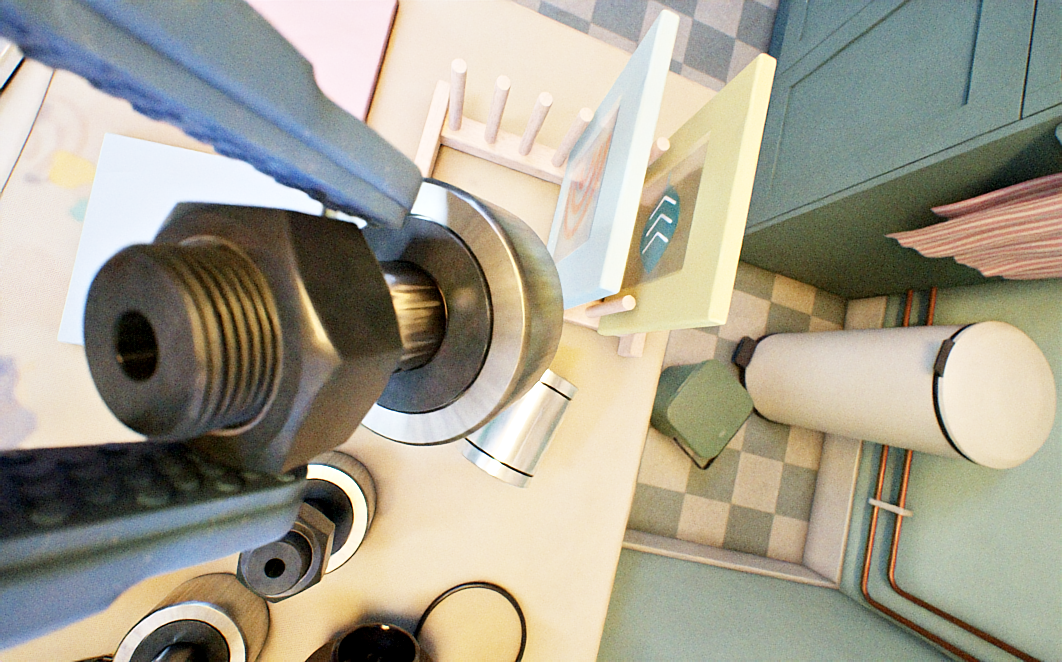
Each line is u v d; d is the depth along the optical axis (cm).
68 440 23.0
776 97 119.8
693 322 17.7
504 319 8.6
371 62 26.5
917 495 109.7
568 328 29.3
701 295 17.4
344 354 5.1
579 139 26.3
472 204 8.6
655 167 25.6
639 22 132.0
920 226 91.2
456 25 28.9
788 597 105.2
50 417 22.9
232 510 5.5
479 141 27.3
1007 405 77.8
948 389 78.6
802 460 135.5
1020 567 88.7
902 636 99.6
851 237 103.1
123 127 24.4
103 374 5.0
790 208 102.4
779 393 117.3
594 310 26.5
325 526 19.5
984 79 68.1
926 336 87.0
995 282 106.1
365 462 26.1
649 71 16.6
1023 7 65.5
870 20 94.3
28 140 23.4
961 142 69.0
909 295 122.4
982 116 66.9
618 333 25.8
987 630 90.9
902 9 87.9
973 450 78.7
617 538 29.2
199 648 21.1
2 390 22.5
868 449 124.5
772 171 112.7
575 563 28.5
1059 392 90.2
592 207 19.4
